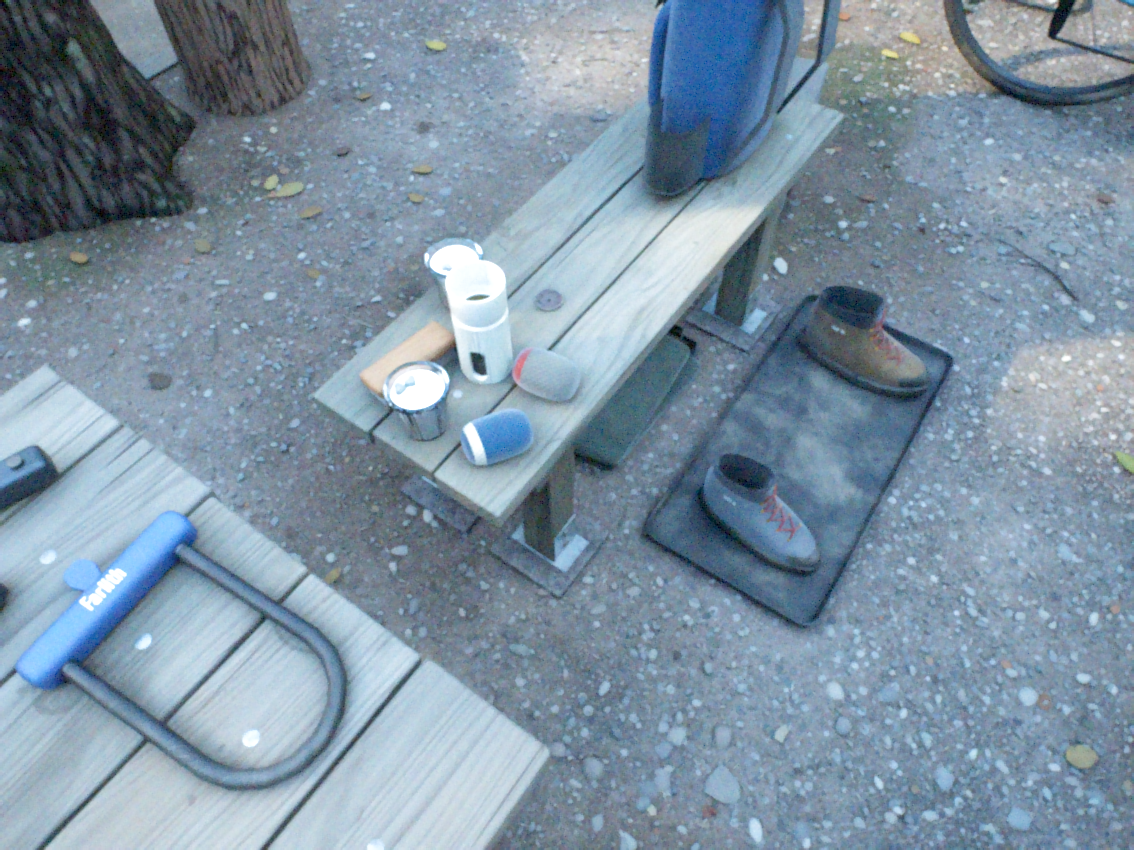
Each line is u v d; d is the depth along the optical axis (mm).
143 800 598
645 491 1644
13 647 664
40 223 2054
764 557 1529
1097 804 1309
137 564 667
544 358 1176
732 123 1384
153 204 2089
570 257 1379
